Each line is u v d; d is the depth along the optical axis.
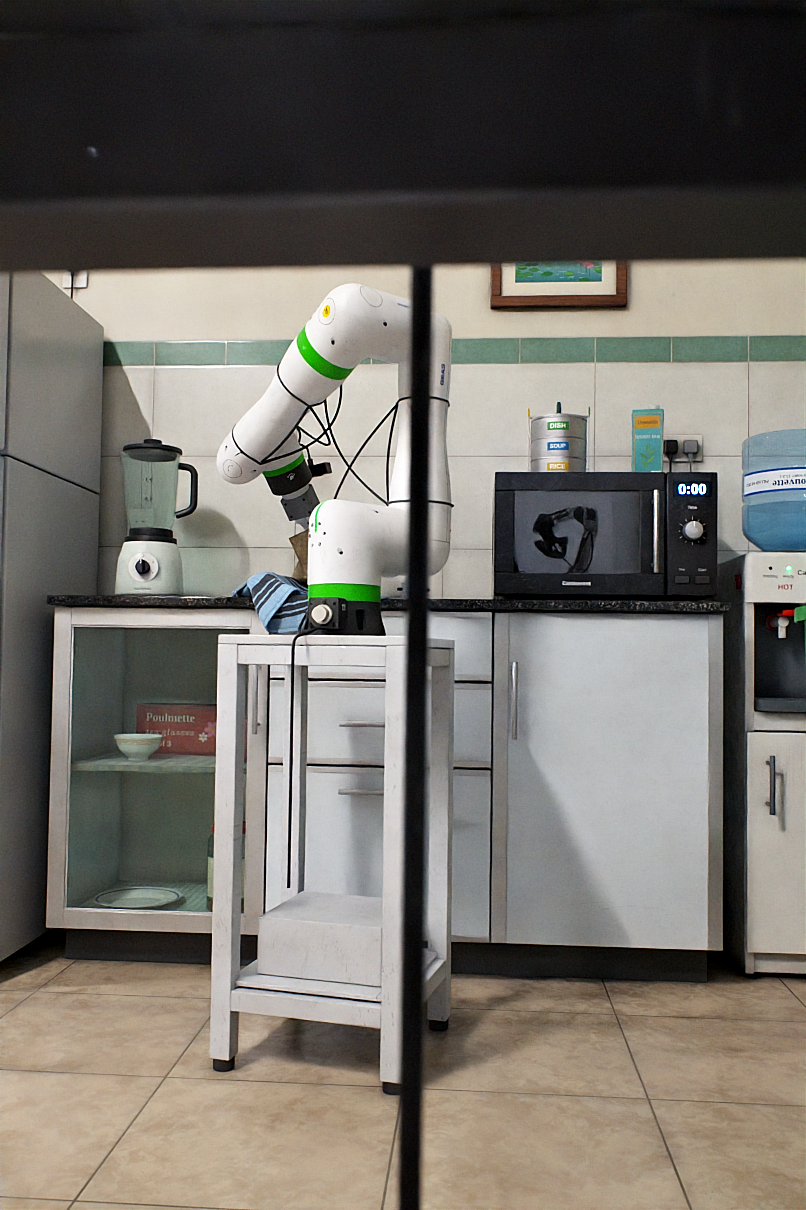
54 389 2.521
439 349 2.021
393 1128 1.578
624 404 2.772
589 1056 1.873
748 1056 1.884
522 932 2.273
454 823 2.294
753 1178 1.441
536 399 2.790
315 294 2.850
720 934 2.241
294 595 2.318
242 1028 1.989
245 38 0.234
